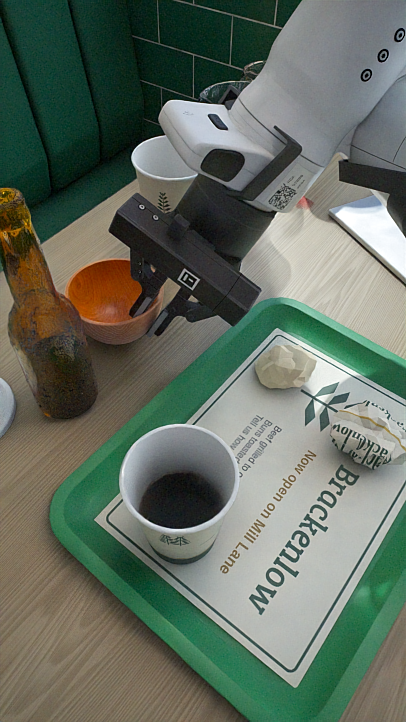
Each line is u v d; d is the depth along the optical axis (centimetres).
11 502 44.4
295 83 35.2
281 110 36.2
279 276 63.0
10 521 43.3
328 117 36.2
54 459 47.0
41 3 98.9
